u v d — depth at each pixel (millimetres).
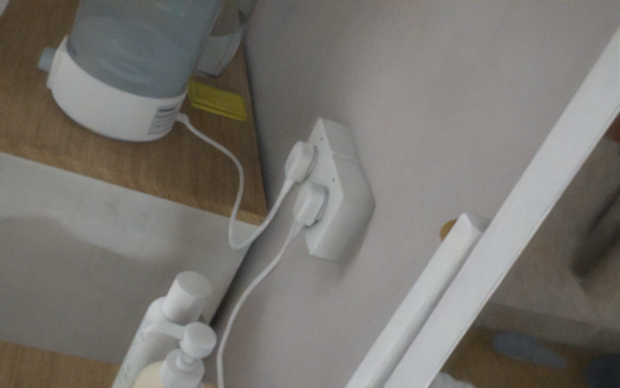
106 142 1032
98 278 1084
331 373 787
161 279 1101
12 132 957
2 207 996
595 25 558
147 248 1067
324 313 845
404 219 739
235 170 1123
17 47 1128
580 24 575
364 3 1010
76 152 984
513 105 625
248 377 1005
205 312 1149
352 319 779
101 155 1003
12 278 1063
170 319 676
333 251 829
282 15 1377
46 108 1034
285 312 952
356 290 790
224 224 1062
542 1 630
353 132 918
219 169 1106
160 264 1086
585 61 557
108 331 1142
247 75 1488
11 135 952
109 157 1007
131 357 701
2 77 1046
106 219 1030
